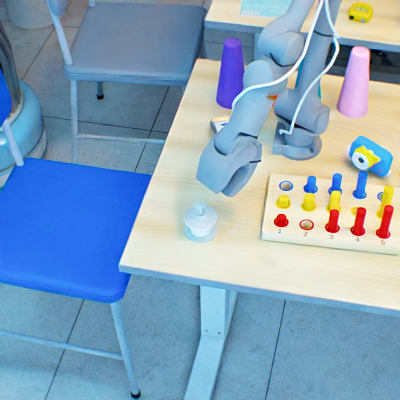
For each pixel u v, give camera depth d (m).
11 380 2.252
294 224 1.632
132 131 2.989
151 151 2.912
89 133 2.985
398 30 2.055
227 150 1.568
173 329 2.376
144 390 2.231
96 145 2.939
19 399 2.209
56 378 2.259
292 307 2.426
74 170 2.194
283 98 1.749
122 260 1.607
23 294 2.469
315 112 1.713
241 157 1.560
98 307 2.434
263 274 1.579
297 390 2.225
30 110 2.718
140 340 2.350
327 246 1.618
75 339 2.353
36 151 2.765
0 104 2.016
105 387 2.238
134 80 2.509
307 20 2.085
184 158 1.810
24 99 2.752
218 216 1.687
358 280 1.564
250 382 2.246
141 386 2.241
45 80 3.215
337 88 1.980
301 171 1.777
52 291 1.946
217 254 1.615
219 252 1.619
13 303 2.445
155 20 2.695
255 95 1.536
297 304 2.434
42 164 2.210
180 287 2.485
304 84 1.707
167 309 2.427
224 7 2.130
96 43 2.604
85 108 3.087
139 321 2.397
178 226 1.669
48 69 3.266
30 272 1.946
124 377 2.261
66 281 1.926
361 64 1.805
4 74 2.548
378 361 2.285
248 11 2.114
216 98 1.945
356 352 2.309
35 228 2.046
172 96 3.129
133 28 2.663
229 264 1.597
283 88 1.565
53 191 2.138
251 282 1.565
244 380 2.251
